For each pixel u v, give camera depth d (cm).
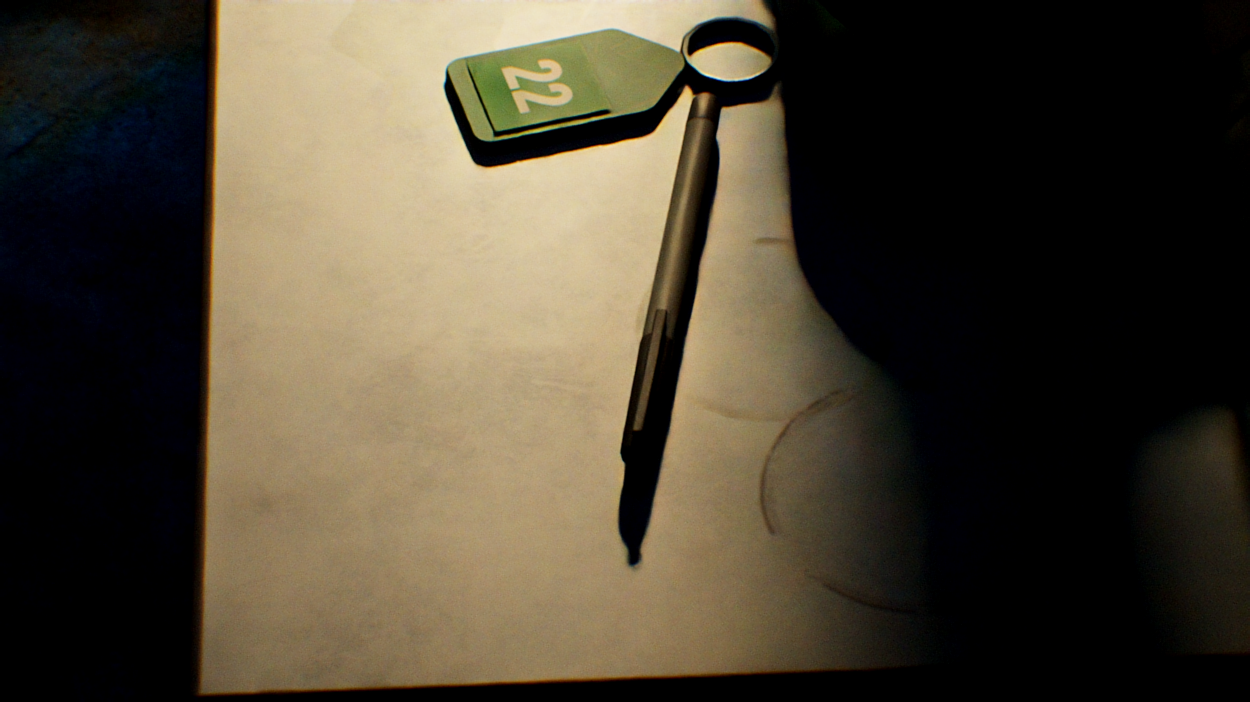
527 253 104.0
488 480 97.9
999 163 106.4
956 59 104.8
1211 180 106.5
